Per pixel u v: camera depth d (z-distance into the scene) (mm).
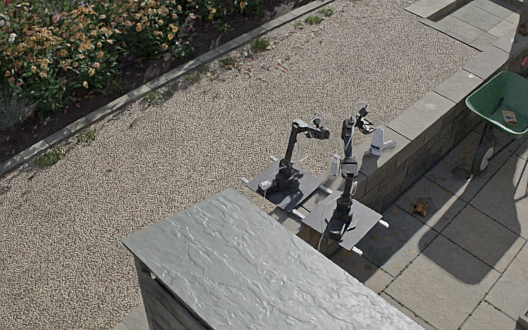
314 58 6324
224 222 2900
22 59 5547
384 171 4521
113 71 5705
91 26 5379
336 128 5446
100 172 4996
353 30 6794
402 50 6489
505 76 5340
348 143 3651
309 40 6604
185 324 2623
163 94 5829
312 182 4189
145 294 2843
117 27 6454
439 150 5206
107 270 4227
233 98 5777
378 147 4396
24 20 5426
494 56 5564
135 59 6157
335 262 4436
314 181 4197
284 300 2534
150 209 4685
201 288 2523
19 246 4366
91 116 5528
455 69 6234
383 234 4641
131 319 3370
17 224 4535
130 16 6279
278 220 3962
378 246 4551
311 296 2575
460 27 7155
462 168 5211
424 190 5001
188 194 4812
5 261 4250
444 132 5102
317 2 7250
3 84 5582
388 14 7119
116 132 5393
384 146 4387
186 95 5815
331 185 4209
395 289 4246
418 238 4607
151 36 5948
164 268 2586
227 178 4952
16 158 5080
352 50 6460
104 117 5561
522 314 3952
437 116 4814
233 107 5670
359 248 4537
